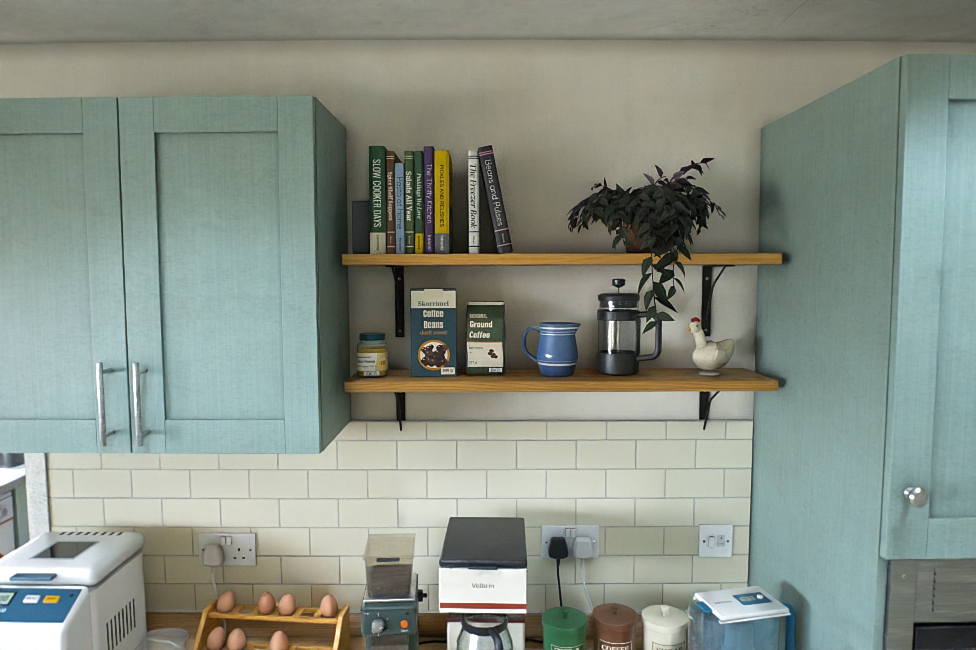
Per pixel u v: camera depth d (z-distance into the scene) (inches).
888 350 44.54
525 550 56.22
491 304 63.13
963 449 44.58
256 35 62.94
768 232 63.51
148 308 53.73
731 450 67.22
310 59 64.57
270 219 53.51
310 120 52.60
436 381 59.13
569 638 60.34
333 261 59.53
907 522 44.65
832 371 51.79
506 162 65.35
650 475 67.40
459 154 65.29
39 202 53.38
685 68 64.67
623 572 68.18
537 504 67.62
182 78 64.69
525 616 68.08
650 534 67.88
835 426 51.34
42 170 53.18
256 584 68.25
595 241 65.95
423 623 68.13
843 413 50.18
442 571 54.34
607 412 67.26
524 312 66.48
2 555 117.05
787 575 59.47
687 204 55.91
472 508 67.65
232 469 67.32
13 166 53.15
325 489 67.48
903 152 42.84
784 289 60.15
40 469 66.99
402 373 63.84
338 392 61.45
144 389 54.24
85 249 53.67
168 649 65.79
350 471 67.34
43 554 58.84
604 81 64.76
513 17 58.81
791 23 59.99
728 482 67.47
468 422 66.97
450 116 65.00
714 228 65.86
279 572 68.15
